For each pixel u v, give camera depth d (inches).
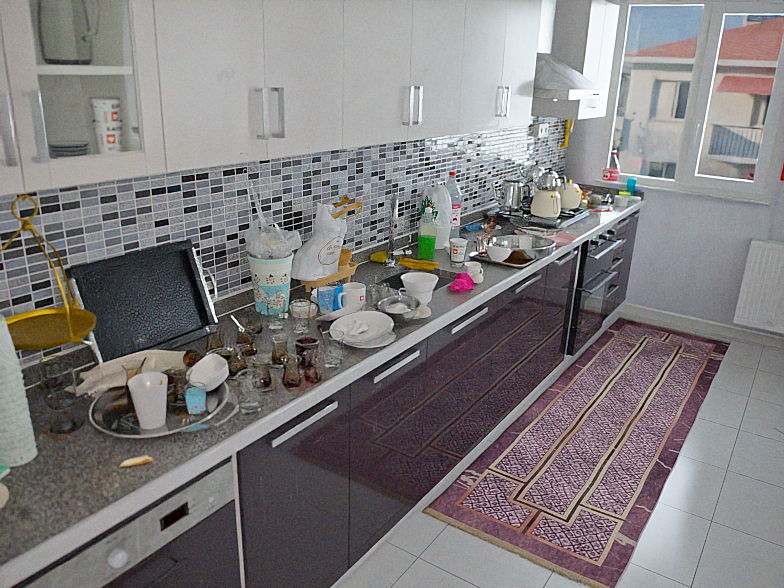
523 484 112.09
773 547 98.56
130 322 73.64
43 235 65.85
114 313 72.23
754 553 97.22
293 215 97.48
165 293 77.81
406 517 102.50
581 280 145.66
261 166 89.68
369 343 80.73
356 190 109.40
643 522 103.28
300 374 72.40
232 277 89.69
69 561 48.70
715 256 177.36
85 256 70.35
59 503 49.80
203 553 61.32
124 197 72.81
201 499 59.51
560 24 153.26
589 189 191.54
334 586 87.93
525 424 131.34
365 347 79.97
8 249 63.16
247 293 91.76
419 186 126.33
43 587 47.23
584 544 98.04
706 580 91.70
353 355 77.64
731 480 115.16
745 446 126.11
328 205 97.10
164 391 59.80
